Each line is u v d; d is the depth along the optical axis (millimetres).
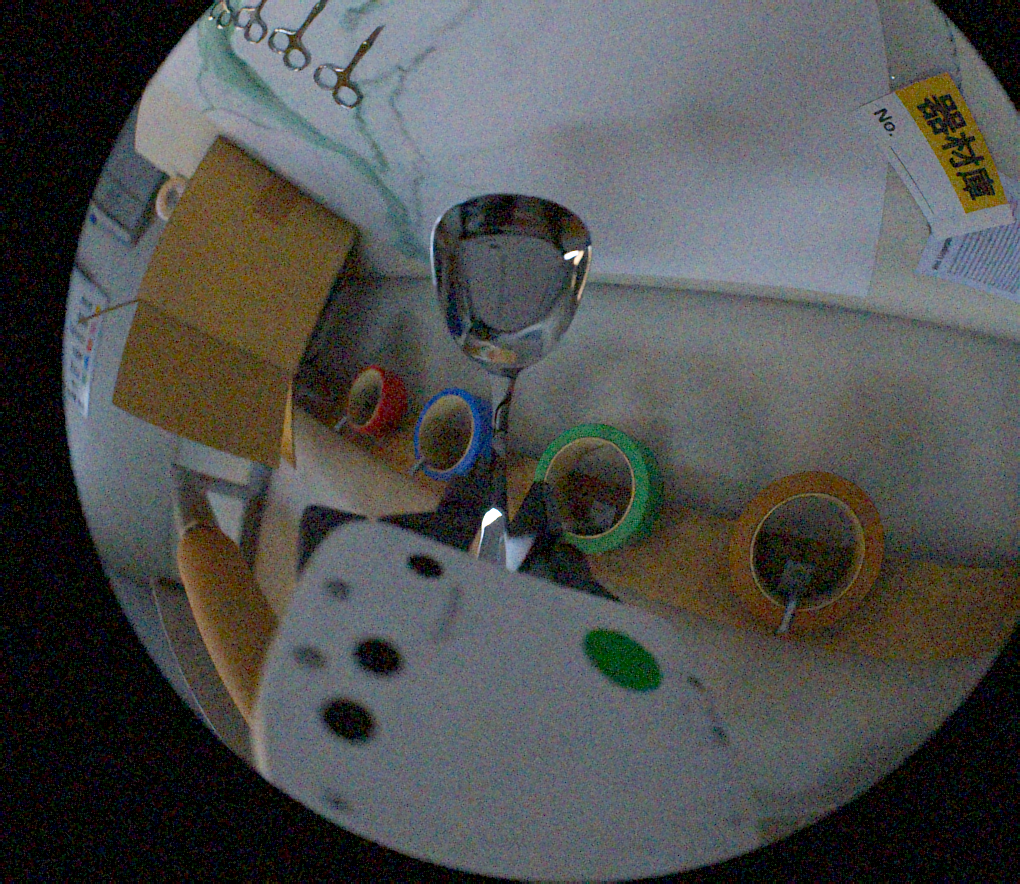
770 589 250
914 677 181
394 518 108
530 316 162
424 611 67
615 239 359
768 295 359
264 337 426
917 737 126
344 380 673
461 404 447
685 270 370
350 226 501
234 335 391
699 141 217
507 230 145
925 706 152
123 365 237
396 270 646
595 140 245
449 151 297
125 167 696
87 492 719
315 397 592
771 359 351
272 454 404
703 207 275
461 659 59
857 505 220
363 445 544
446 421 457
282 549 630
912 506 249
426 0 154
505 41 180
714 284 377
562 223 142
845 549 248
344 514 102
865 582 199
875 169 174
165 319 304
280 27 161
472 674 57
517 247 150
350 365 679
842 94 142
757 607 229
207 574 299
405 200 398
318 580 61
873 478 275
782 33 126
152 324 285
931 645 174
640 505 293
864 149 166
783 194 230
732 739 241
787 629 193
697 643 295
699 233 307
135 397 248
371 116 268
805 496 250
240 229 372
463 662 59
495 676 59
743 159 217
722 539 297
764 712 241
